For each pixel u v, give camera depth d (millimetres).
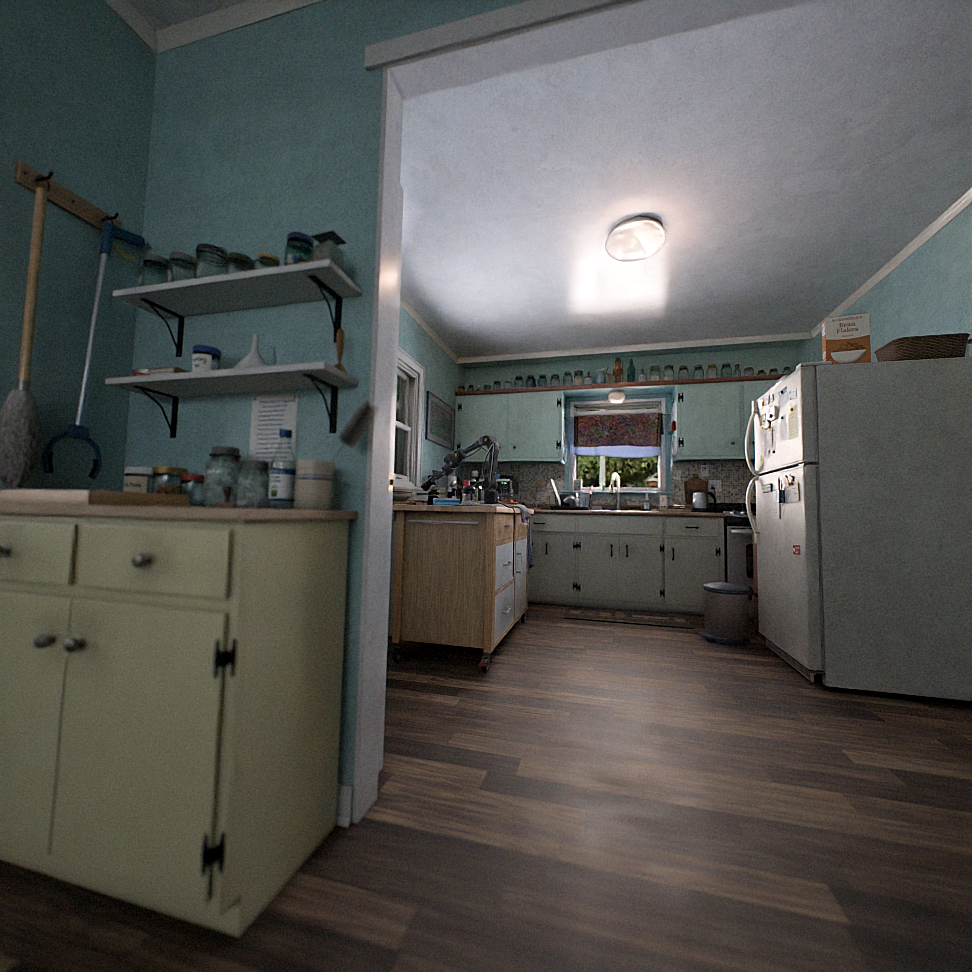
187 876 839
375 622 1285
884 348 2341
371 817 1222
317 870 1038
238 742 869
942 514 2112
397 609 2506
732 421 4120
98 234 1432
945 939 899
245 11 1497
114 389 1480
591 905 960
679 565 3869
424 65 1337
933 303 2537
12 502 1046
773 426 2675
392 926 902
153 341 1518
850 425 2235
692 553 3849
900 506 2157
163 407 1485
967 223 2301
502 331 4125
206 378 1251
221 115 1514
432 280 3245
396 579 2521
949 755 1613
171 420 1467
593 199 2379
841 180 2210
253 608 905
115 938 864
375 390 1280
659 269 3038
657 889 1005
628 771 1468
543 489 4843
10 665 1000
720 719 1863
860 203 2367
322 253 1215
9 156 1217
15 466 1174
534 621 3504
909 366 2189
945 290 2448
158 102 1597
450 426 4660
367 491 1261
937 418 2144
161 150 1575
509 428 4667
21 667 991
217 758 851
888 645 2128
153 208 1564
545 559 4171
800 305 3504
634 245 2592
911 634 2109
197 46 1567
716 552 3800
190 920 903
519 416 4649
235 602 872
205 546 884
